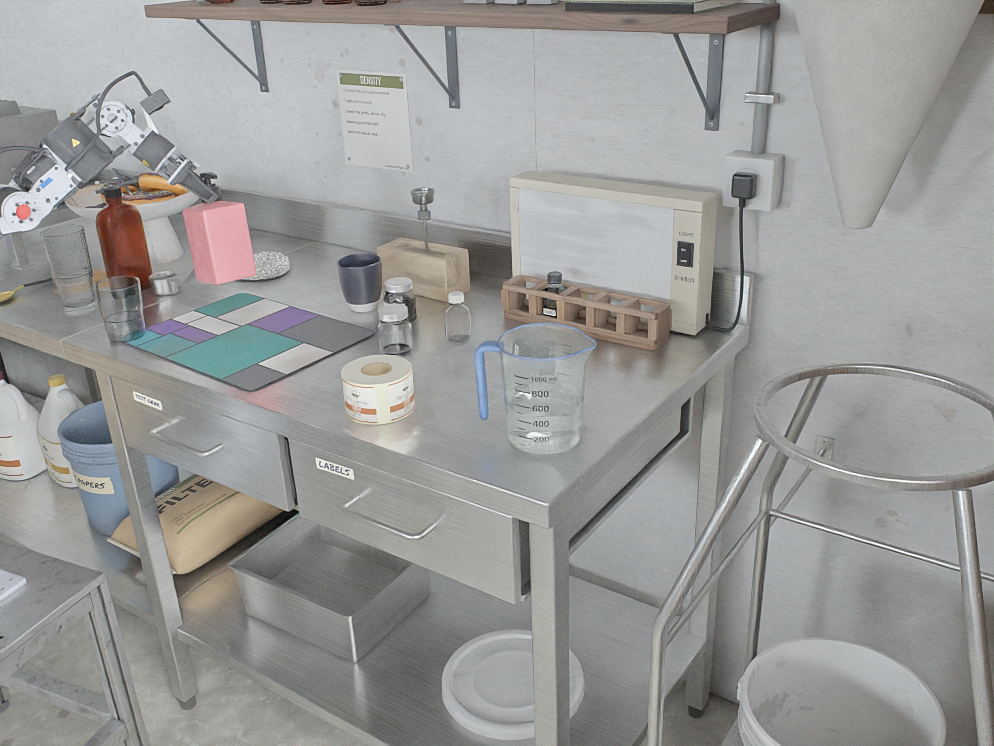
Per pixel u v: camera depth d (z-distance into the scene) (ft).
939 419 5.132
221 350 5.392
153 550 6.254
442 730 5.648
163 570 6.361
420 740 5.586
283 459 4.877
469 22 5.071
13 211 4.734
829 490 5.669
